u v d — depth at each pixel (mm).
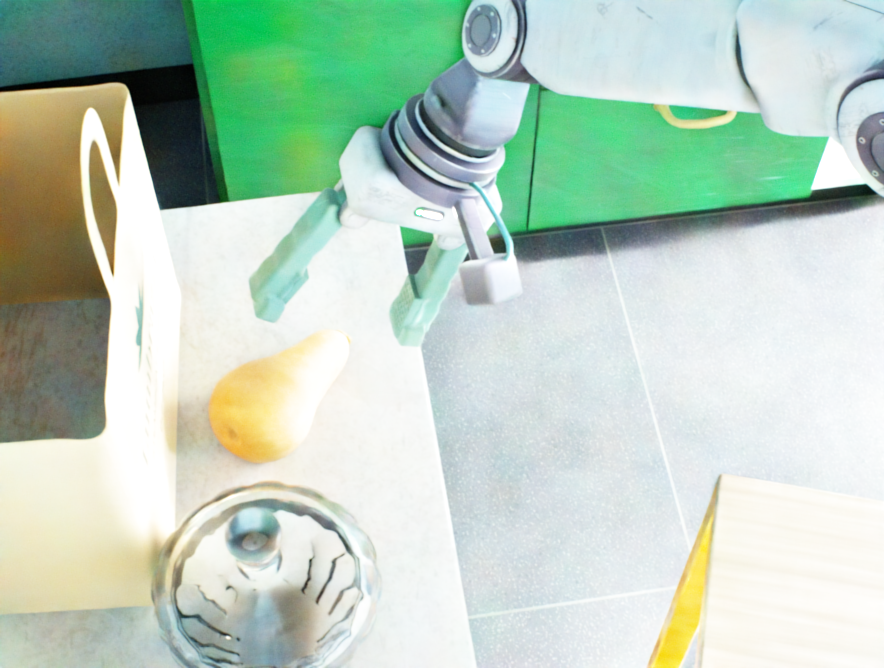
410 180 746
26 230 913
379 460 909
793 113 577
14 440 917
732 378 1959
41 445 677
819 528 1004
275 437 863
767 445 1898
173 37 2144
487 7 695
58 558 785
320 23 1592
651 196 1962
